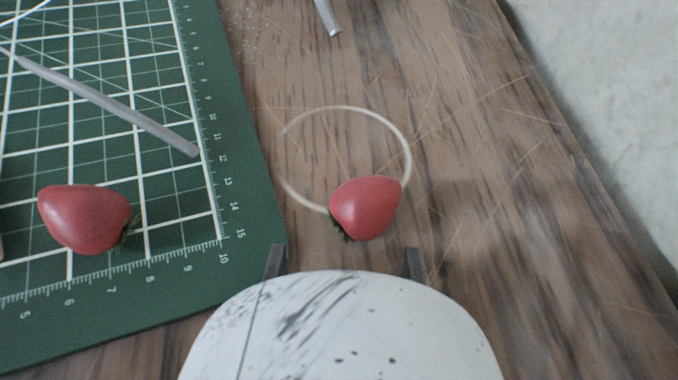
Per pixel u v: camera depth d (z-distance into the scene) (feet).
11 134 0.560
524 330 0.472
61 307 0.438
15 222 0.489
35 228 0.486
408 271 0.381
